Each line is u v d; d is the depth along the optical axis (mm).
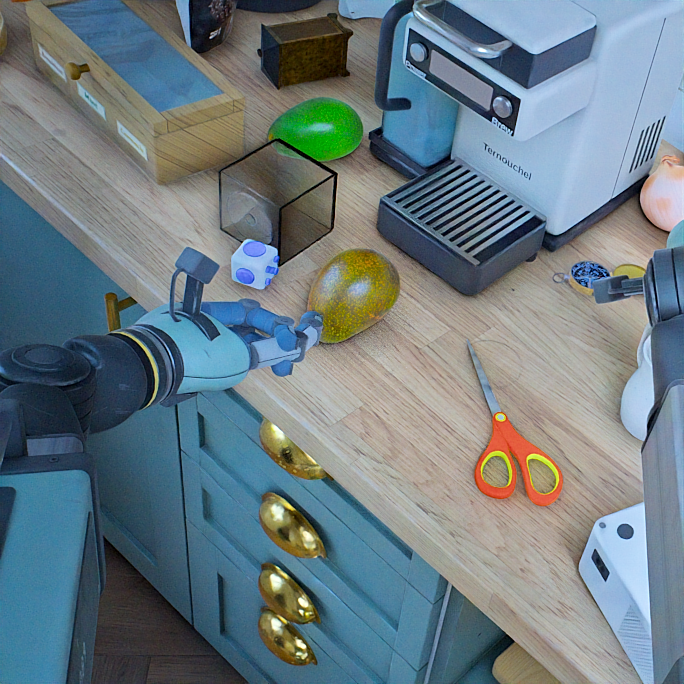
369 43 1356
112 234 1023
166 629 1688
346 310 970
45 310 1334
